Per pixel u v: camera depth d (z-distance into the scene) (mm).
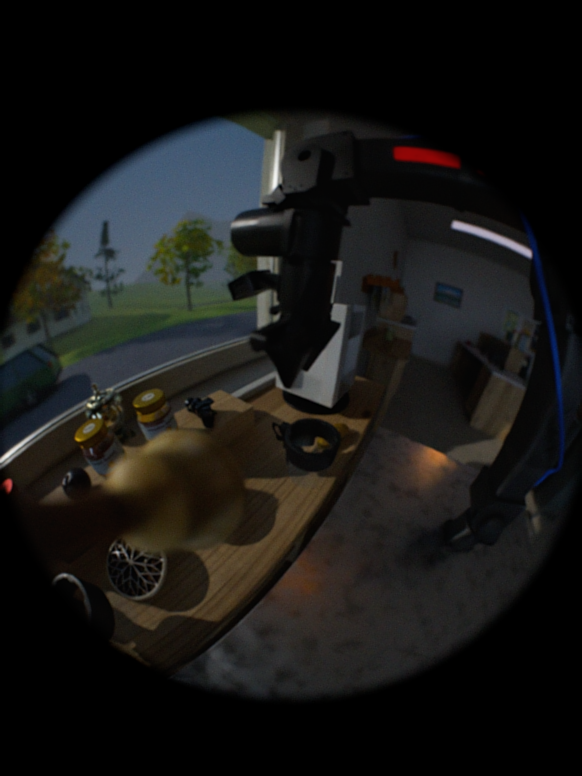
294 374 214
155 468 59
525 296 1560
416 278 2984
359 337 510
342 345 403
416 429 1691
